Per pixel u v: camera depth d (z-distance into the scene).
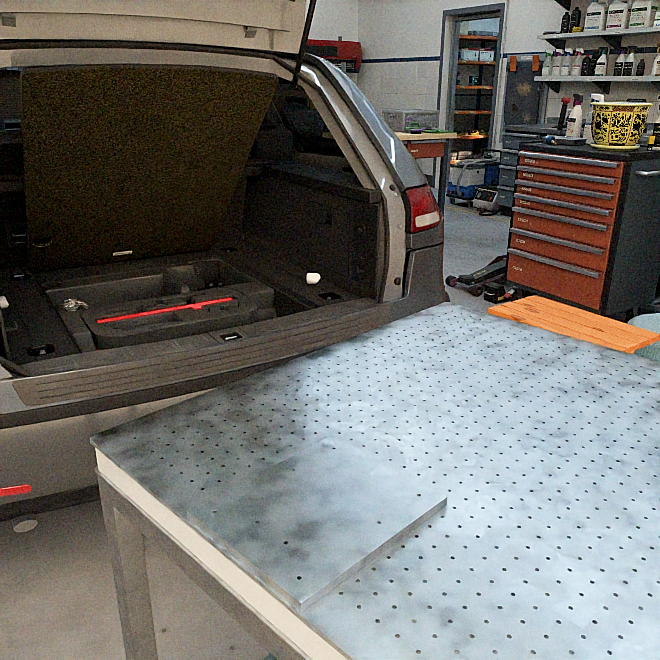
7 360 1.408
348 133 1.915
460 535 0.732
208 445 0.909
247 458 0.878
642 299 3.483
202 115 1.898
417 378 1.122
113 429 0.948
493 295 3.938
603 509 0.779
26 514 1.579
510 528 0.745
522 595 0.647
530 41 6.616
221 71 1.766
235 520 0.734
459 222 6.252
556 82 6.367
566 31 5.971
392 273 1.949
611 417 0.996
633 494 0.809
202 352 1.562
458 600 0.640
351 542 0.701
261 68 2.013
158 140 1.925
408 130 5.166
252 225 2.619
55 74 1.567
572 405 1.032
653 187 3.209
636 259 3.330
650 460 0.882
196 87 1.786
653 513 0.773
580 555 0.703
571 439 0.933
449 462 0.873
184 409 1.008
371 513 0.748
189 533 0.767
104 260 2.420
